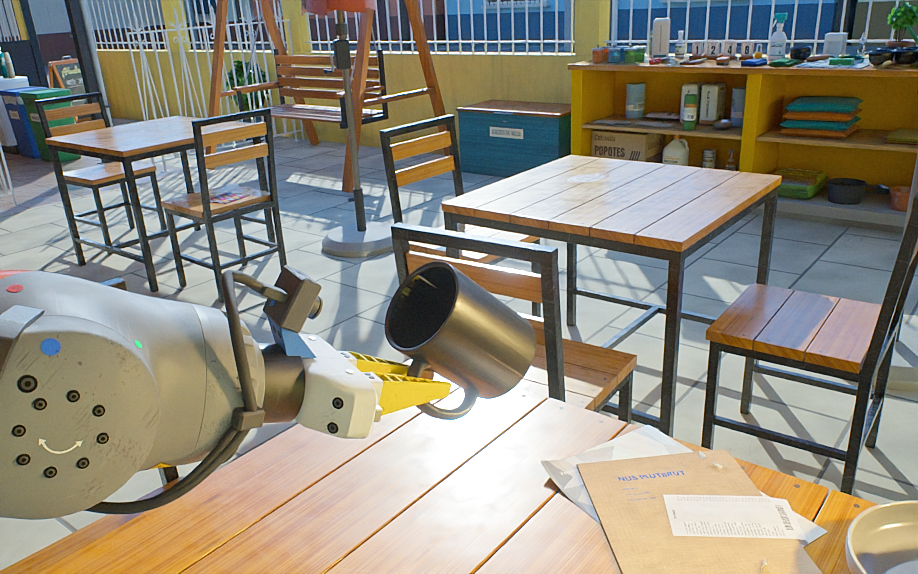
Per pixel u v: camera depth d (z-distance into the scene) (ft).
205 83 27.868
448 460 3.555
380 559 2.957
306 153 23.061
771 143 15.220
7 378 1.133
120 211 17.677
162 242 15.192
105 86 32.428
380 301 11.688
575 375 6.100
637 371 9.180
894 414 8.012
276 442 3.775
